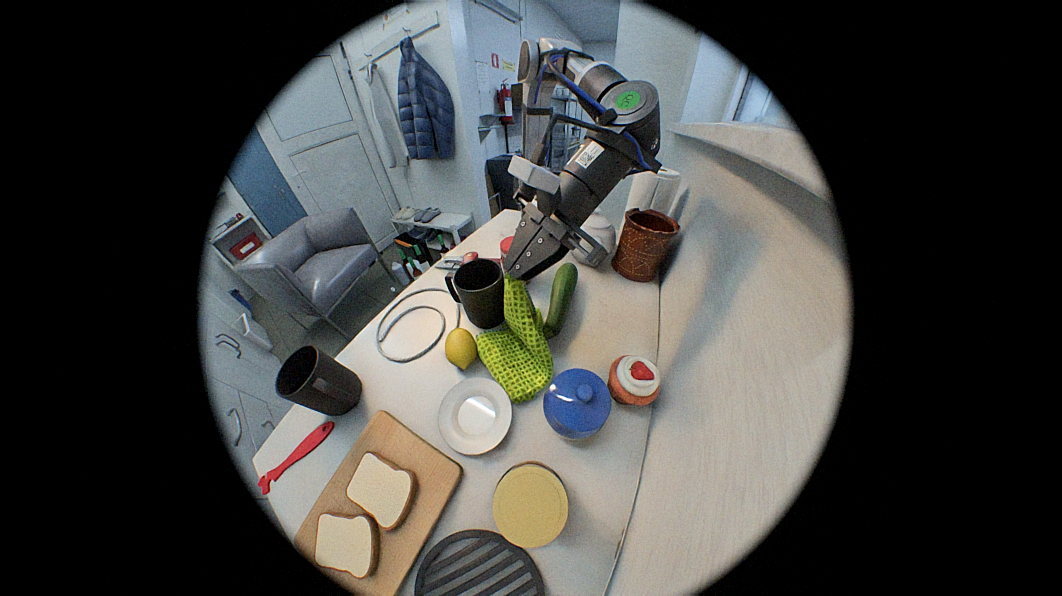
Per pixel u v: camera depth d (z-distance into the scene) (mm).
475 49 1271
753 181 155
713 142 180
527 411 277
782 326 100
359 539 145
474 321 356
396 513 170
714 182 256
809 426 60
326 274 1056
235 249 1334
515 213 721
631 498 195
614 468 221
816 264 78
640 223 444
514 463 233
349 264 1186
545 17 1706
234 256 1444
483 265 354
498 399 277
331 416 264
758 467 80
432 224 1663
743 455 96
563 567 154
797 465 57
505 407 267
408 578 140
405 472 201
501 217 702
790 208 103
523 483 148
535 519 130
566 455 237
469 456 239
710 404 155
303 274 1034
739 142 122
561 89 2546
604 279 457
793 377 81
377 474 196
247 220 1471
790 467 61
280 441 225
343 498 180
